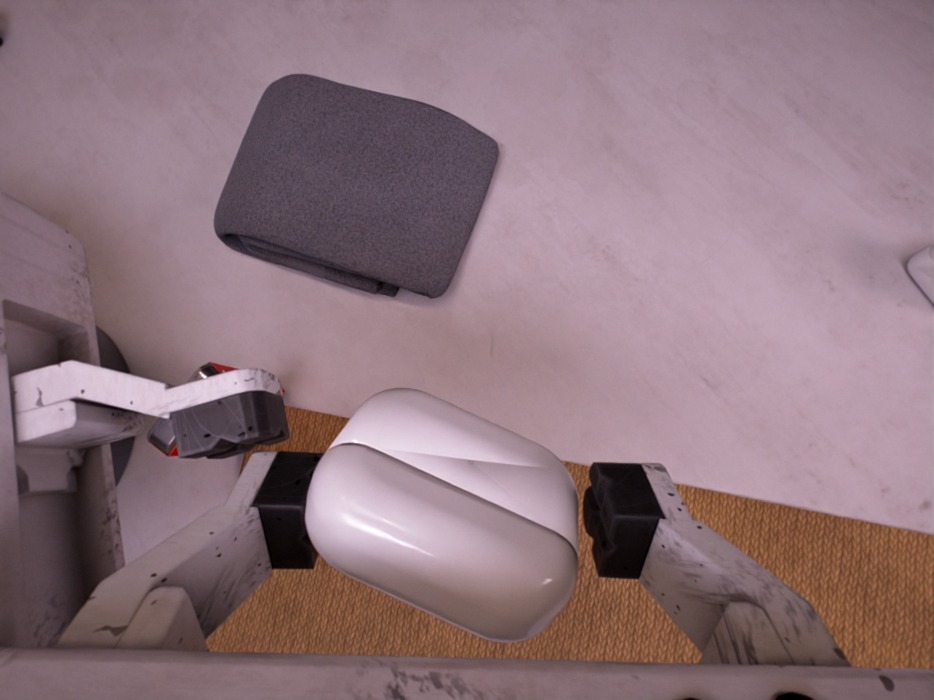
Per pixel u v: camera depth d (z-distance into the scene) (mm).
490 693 56
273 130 426
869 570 360
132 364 468
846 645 354
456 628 388
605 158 443
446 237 416
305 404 439
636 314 416
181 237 484
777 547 370
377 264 403
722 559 82
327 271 437
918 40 425
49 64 542
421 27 490
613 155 443
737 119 434
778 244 411
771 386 393
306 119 425
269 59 507
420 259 405
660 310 414
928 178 405
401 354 436
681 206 427
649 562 95
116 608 70
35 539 102
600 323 419
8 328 110
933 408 376
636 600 376
